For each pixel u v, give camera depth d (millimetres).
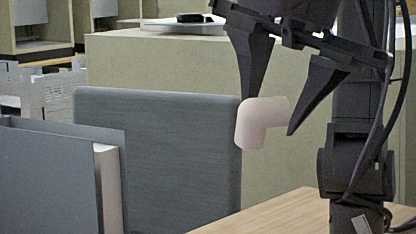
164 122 1468
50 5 8716
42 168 1296
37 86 4075
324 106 1599
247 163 1756
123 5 9468
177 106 1451
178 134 1454
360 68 698
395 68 1482
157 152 1481
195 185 1443
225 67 1753
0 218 1385
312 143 1633
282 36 688
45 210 1309
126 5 9434
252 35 698
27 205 1335
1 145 1349
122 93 1517
